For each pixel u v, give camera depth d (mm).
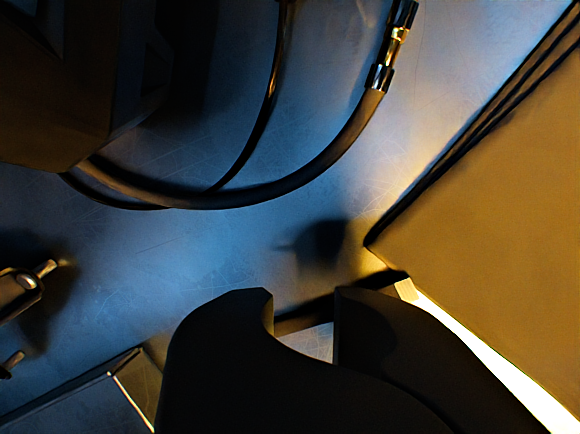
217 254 188
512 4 121
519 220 134
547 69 120
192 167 176
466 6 125
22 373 274
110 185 180
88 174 184
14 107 92
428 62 134
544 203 130
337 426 53
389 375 66
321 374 66
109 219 202
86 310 231
